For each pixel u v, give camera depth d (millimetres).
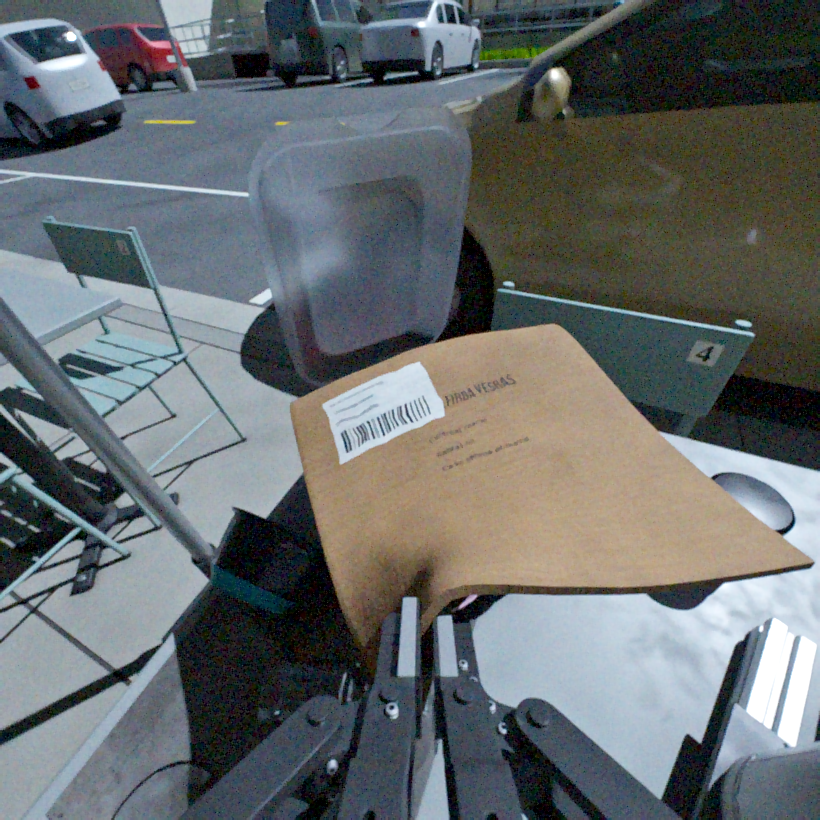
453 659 116
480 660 322
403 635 126
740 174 1057
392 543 199
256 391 1760
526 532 162
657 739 281
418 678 110
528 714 97
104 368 1157
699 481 189
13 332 446
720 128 1041
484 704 100
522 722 95
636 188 1175
